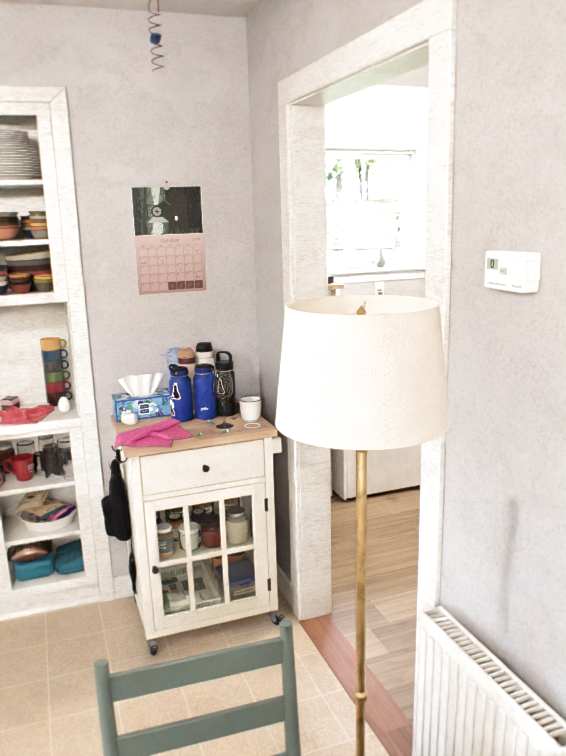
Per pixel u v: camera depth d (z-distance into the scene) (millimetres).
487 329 1421
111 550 2937
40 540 2927
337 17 1911
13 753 2107
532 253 1237
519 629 1423
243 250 2855
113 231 2654
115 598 2978
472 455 1522
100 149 2572
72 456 2785
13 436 2685
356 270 4325
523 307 1306
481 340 1445
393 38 1609
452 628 1592
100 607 2918
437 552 1685
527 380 1318
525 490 1359
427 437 1166
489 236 1381
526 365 1317
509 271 1280
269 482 2609
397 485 4006
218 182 2757
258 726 1272
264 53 2502
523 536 1380
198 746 2125
